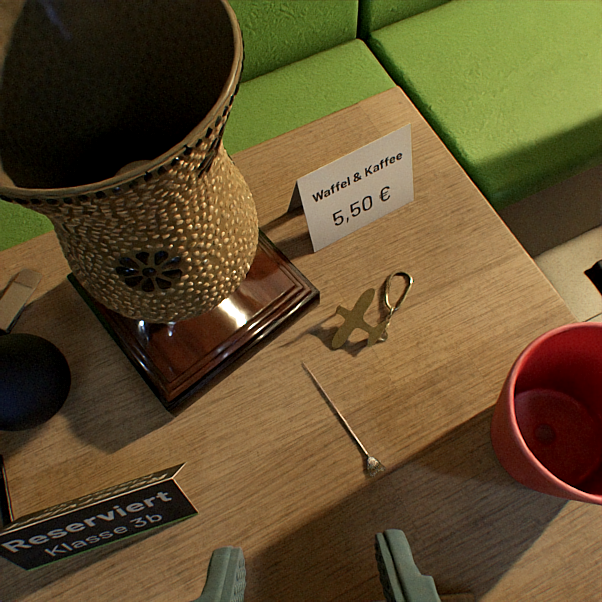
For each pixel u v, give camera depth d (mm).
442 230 480
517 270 463
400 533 215
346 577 378
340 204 454
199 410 427
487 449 407
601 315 1225
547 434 399
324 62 936
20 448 421
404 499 396
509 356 434
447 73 915
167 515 385
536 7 966
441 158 510
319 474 405
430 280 462
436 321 448
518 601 368
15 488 410
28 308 467
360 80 917
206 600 183
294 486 402
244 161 518
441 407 420
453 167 506
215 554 214
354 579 377
